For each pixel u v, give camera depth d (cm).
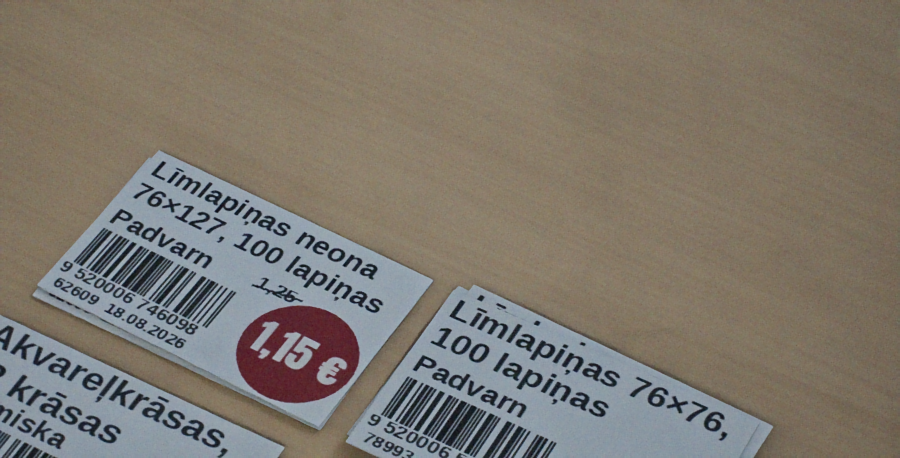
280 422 44.3
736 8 50.9
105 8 50.7
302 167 48.1
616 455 43.6
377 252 46.8
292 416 44.3
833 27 50.6
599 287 46.3
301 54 49.9
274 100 49.2
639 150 48.5
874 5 51.1
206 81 49.5
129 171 48.0
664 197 47.7
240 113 48.9
